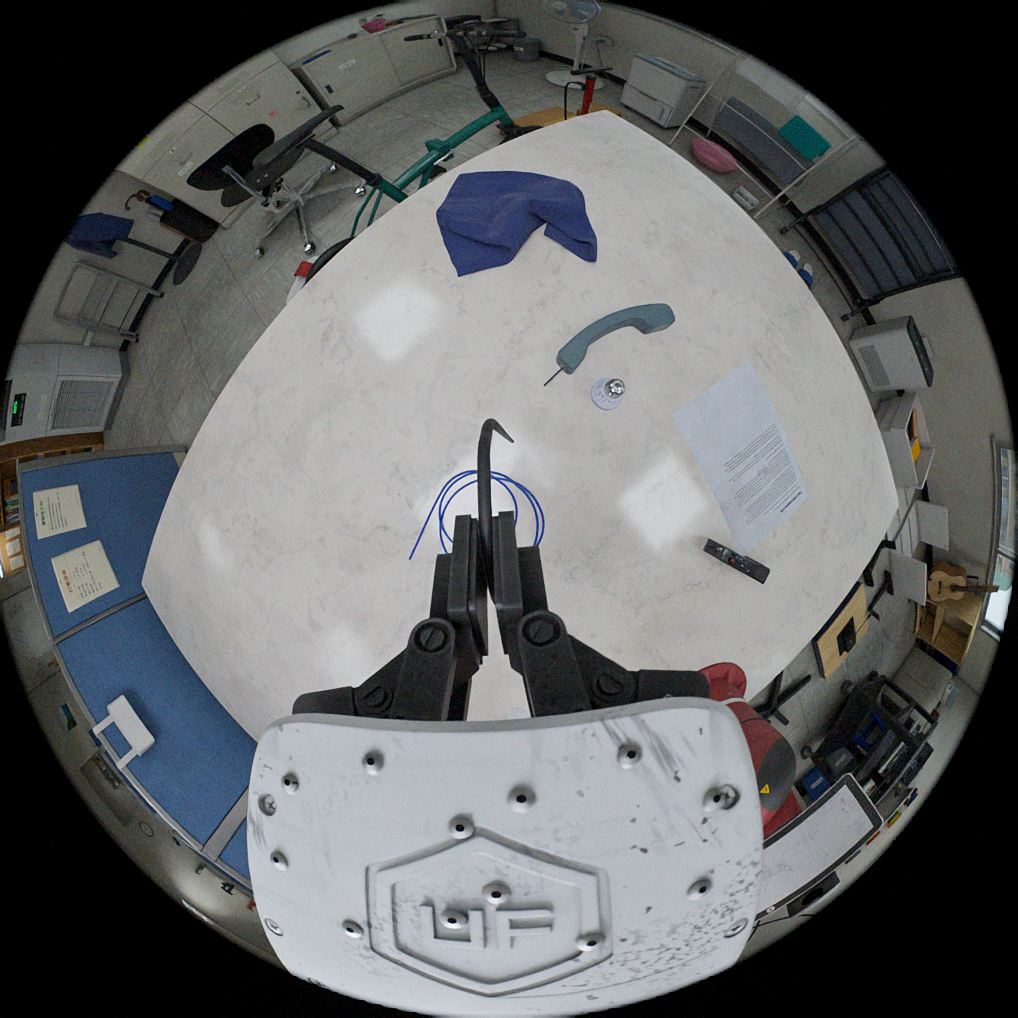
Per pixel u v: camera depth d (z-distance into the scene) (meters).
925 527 1.010
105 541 0.621
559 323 0.503
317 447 0.553
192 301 1.184
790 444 0.503
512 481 0.536
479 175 0.456
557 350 0.510
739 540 0.536
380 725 0.053
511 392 0.524
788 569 0.538
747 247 0.444
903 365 0.686
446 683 0.072
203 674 0.676
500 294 0.500
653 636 0.571
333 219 1.106
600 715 0.052
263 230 1.113
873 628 1.249
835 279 0.965
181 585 0.630
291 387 0.540
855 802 0.115
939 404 0.628
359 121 0.962
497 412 0.530
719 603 0.556
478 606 0.095
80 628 0.357
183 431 1.299
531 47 0.598
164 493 1.040
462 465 0.545
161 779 0.339
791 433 0.500
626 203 0.453
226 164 0.419
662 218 0.453
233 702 0.679
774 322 0.468
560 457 0.535
